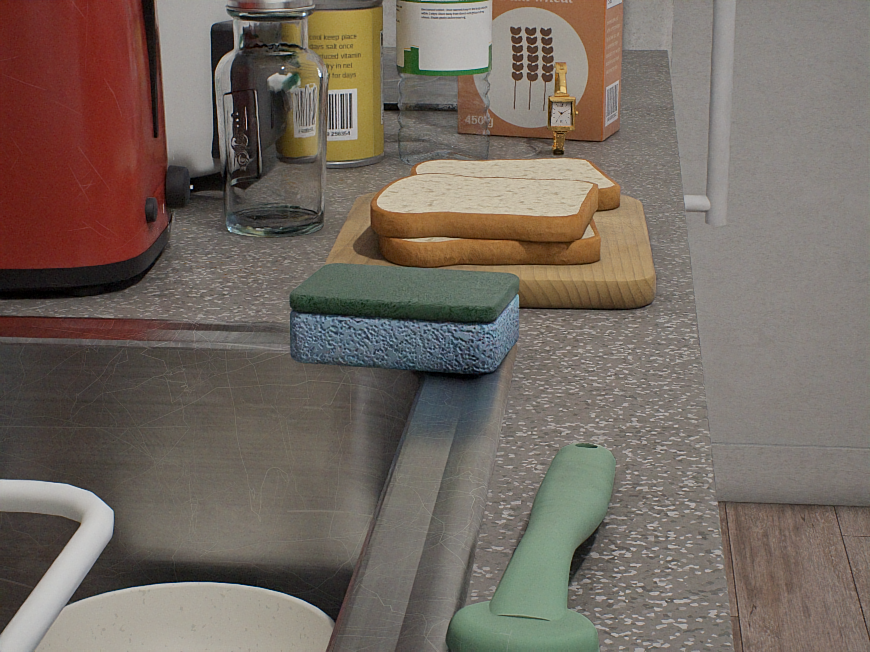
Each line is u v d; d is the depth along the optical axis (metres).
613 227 1.121
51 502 0.411
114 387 0.953
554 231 1.027
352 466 0.947
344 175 1.348
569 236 1.029
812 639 2.831
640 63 1.859
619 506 0.743
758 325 3.290
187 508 0.962
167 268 1.097
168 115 1.250
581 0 1.445
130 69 1.033
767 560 3.113
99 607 0.933
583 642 0.547
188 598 0.948
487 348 0.888
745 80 3.188
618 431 0.827
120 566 0.971
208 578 0.967
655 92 1.692
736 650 2.796
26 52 0.998
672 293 1.045
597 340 0.959
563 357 0.931
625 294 1.009
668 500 0.749
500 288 0.913
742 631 2.857
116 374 0.952
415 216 1.033
